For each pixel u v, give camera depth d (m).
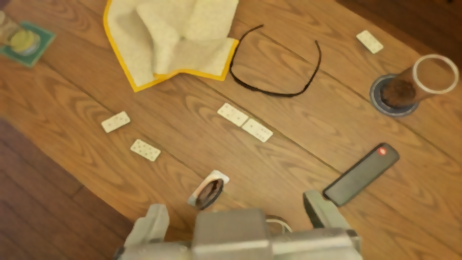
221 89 0.611
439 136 0.581
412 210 0.566
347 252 0.149
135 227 0.221
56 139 0.614
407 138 0.583
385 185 0.575
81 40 0.639
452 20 1.632
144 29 0.556
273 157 0.591
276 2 0.629
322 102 0.599
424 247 0.556
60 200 1.605
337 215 0.210
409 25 1.639
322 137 0.591
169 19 0.545
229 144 0.597
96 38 0.637
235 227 0.147
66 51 0.637
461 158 0.574
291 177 0.585
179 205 0.587
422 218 0.563
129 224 1.574
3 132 1.668
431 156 0.577
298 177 0.584
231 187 0.587
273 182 0.585
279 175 0.586
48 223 1.593
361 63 0.605
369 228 0.566
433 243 0.556
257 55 0.616
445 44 1.617
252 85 0.609
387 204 0.570
